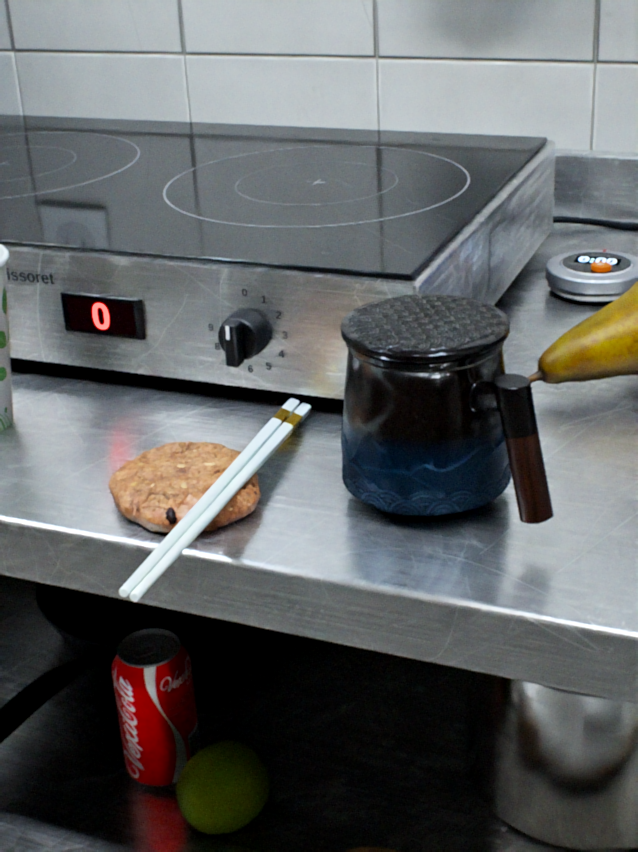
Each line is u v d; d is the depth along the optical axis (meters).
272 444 0.712
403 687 1.104
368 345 0.617
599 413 0.764
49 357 0.843
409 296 0.676
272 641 1.176
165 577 0.653
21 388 0.842
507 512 0.661
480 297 0.855
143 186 0.936
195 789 0.925
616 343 0.762
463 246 0.799
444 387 0.614
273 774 1.011
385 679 1.116
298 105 1.209
